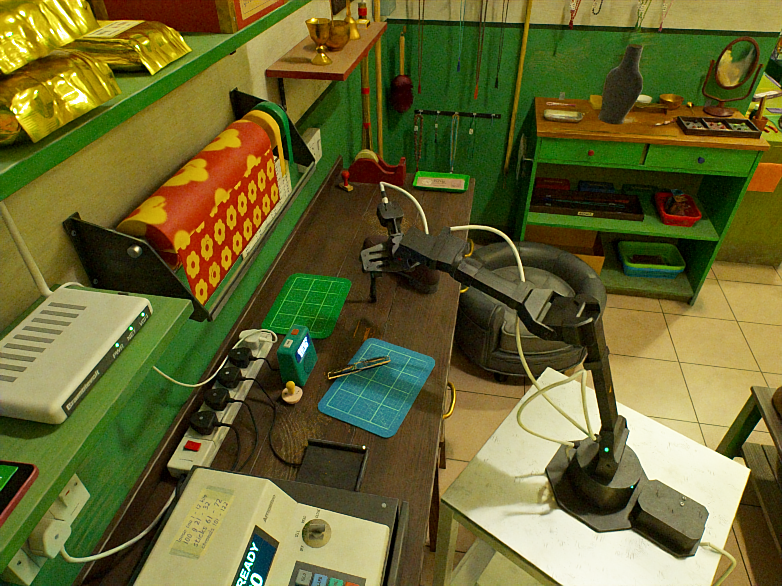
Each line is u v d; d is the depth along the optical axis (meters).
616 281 2.707
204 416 0.996
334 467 0.964
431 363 1.178
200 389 1.065
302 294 1.371
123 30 0.542
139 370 0.562
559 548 0.997
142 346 0.587
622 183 2.764
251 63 1.163
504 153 2.789
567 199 2.691
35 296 0.655
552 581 0.961
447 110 2.702
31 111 0.377
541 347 2.136
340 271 1.454
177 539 0.681
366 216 1.683
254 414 1.074
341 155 1.923
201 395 1.072
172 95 0.889
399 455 0.997
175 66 0.557
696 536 0.959
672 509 1.000
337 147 1.905
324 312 1.315
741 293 2.737
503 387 2.251
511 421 1.227
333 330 1.268
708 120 2.286
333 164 1.865
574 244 2.952
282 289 1.387
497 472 1.123
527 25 2.355
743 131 2.160
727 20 2.249
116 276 0.741
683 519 0.984
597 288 2.159
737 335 2.493
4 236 0.603
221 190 0.823
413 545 0.865
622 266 2.790
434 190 1.812
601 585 0.946
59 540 0.658
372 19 2.210
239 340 1.223
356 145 2.178
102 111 0.455
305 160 1.156
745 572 1.657
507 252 2.403
